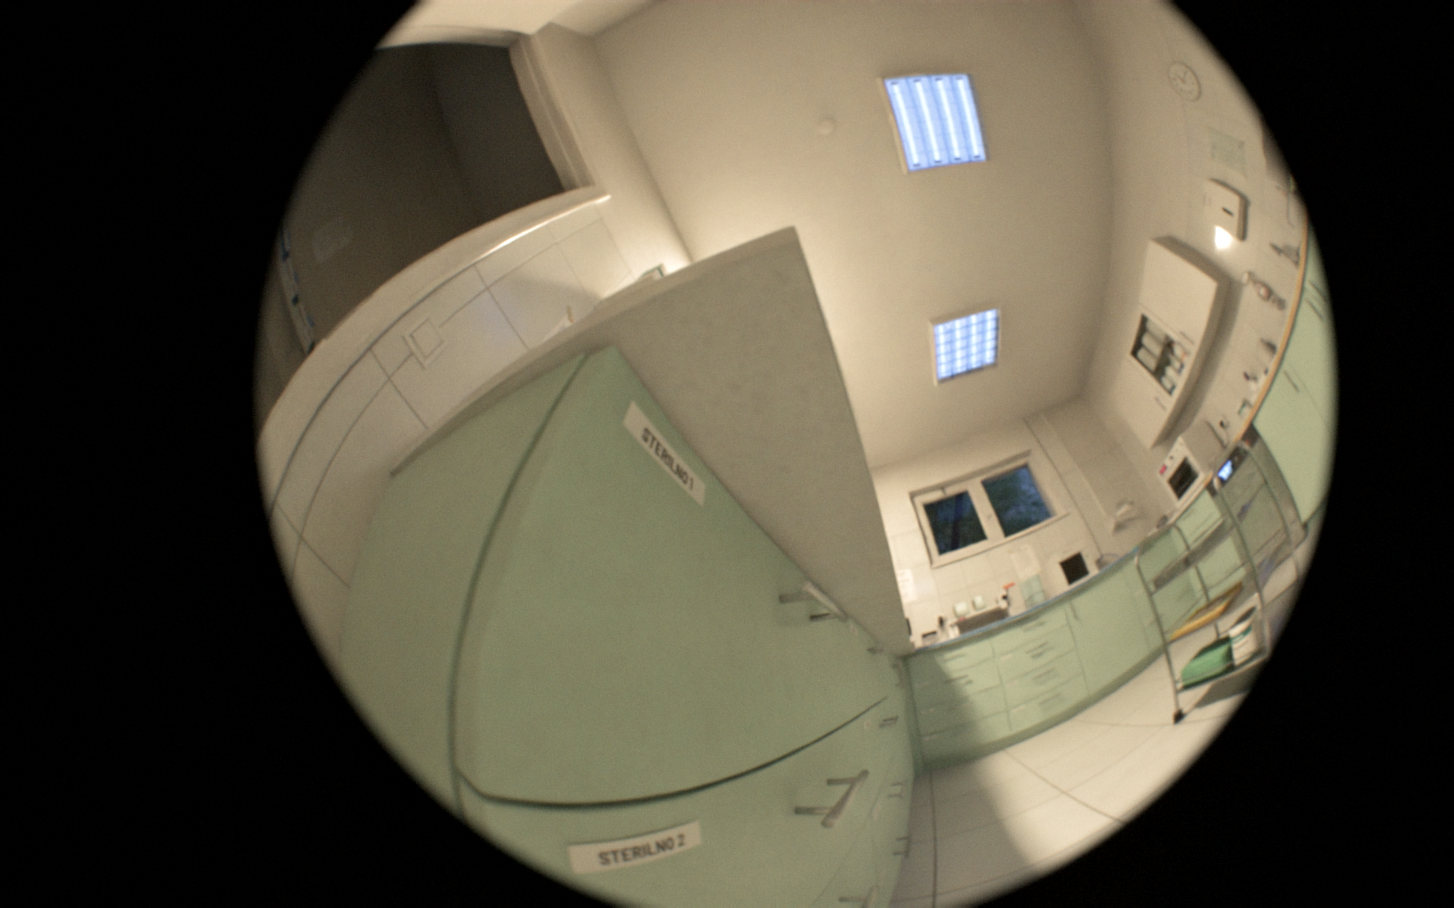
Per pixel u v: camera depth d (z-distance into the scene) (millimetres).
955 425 3099
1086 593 1345
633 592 108
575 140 855
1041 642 1281
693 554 160
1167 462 1344
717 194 1703
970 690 1259
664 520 147
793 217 1831
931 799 581
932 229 1896
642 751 63
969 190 1713
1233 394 821
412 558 74
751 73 1247
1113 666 876
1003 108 1315
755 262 134
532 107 694
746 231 1866
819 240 1933
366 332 203
